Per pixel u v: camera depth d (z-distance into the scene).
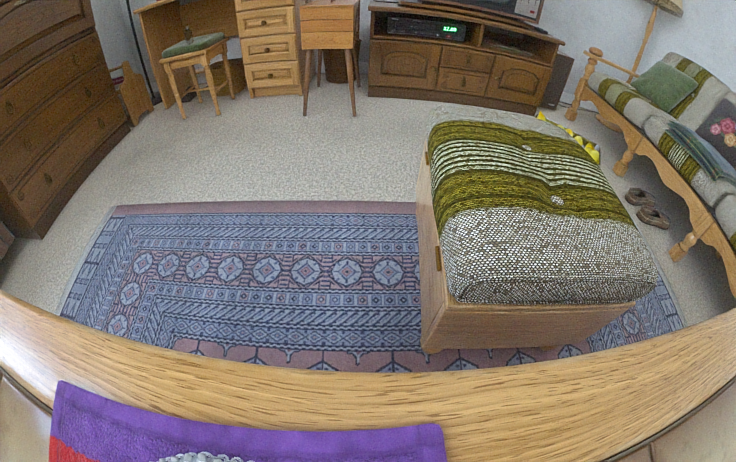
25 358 0.078
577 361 0.113
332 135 1.278
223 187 1.019
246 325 0.673
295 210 0.943
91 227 0.849
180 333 0.634
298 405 0.100
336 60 1.596
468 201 0.415
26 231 0.725
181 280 0.737
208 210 0.926
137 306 0.663
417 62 1.402
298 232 0.882
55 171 0.817
